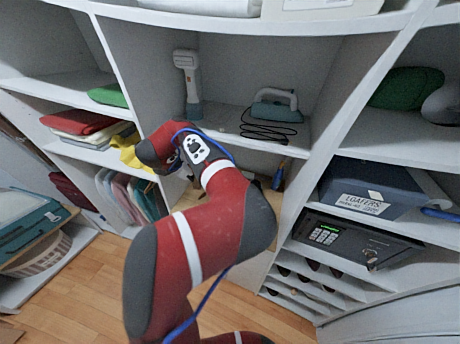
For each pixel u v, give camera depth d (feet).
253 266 3.754
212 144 1.340
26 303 4.969
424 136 1.667
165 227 0.714
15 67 3.089
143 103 2.164
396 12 1.077
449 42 2.260
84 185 4.360
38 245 5.060
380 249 2.368
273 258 3.207
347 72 1.720
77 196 5.739
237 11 1.494
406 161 1.427
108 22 1.653
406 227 1.883
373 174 1.878
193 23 1.312
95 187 4.622
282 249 3.480
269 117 2.888
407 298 2.530
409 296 2.511
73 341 4.426
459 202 2.114
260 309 4.752
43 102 3.402
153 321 0.675
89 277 5.276
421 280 2.274
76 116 3.381
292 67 2.760
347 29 1.082
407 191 1.713
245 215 0.807
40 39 3.265
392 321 2.633
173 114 2.780
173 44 2.443
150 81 2.193
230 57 2.964
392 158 1.441
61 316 4.732
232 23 1.231
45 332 4.570
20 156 5.112
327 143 1.627
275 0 1.193
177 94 2.759
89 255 5.706
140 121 2.183
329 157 1.587
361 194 1.800
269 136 2.561
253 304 4.817
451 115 1.717
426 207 1.940
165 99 2.521
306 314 4.520
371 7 1.090
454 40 2.247
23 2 3.096
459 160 1.412
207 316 4.622
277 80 2.932
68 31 3.548
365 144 1.575
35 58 3.243
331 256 2.768
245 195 0.902
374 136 1.677
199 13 1.618
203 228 0.731
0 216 4.020
